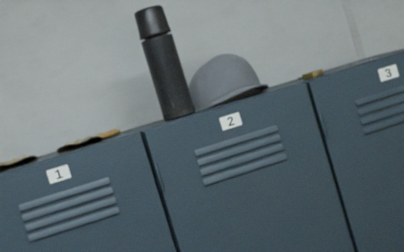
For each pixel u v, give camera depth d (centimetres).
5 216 168.5
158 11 187.9
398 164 186.6
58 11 215.8
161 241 175.2
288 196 181.1
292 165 181.4
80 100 216.9
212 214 177.5
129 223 173.8
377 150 185.6
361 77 184.9
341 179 183.7
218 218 177.8
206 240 177.2
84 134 217.0
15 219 168.9
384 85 186.1
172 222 175.7
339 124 183.7
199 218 176.9
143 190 174.4
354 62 221.6
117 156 173.3
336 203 183.5
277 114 180.7
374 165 185.4
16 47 213.5
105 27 218.4
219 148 177.6
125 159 173.7
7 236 168.5
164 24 188.3
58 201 170.7
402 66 187.0
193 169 176.7
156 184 179.2
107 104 218.3
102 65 218.1
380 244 185.6
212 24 224.5
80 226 171.6
